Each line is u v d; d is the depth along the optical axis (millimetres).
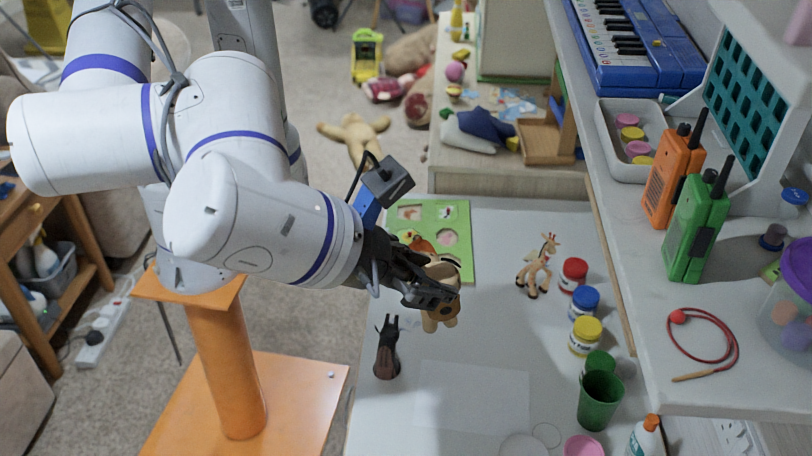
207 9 1099
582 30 1095
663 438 1159
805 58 358
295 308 2301
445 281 755
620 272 660
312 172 2971
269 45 1150
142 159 595
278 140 607
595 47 995
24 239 1852
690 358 568
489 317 1319
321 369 2076
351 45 4083
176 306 2305
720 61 840
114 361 2112
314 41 4126
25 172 576
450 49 2159
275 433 1893
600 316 1324
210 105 598
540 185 1639
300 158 1346
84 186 605
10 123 569
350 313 2284
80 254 2391
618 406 1155
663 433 1160
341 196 2828
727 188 768
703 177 597
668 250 648
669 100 919
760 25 396
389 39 4161
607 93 938
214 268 1418
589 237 1521
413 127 3296
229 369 1662
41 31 3866
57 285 2085
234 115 591
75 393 2014
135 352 2141
